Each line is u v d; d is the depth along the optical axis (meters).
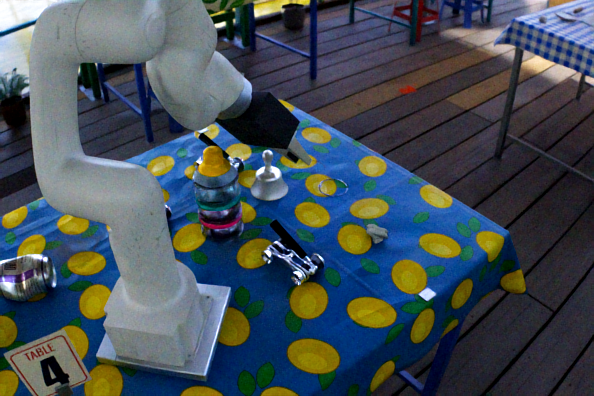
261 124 0.800
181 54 0.634
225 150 1.165
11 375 0.674
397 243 0.915
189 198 1.026
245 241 0.925
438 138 2.610
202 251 0.905
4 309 0.780
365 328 0.766
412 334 0.805
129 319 0.663
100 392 0.666
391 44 3.675
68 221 0.971
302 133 1.220
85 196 0.577
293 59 3.434
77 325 0.763
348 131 2.660
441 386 1.466
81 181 0.579
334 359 0.721
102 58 0.530
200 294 0.793
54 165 0.586
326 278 0.851
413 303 0.802
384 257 0.887
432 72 3.276
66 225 0.961
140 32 0.505
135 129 2.723
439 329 0.877
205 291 0.805
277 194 1.019
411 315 0.783
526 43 2.009
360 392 0.776
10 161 2.508
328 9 4.360
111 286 0.834
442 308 0.844
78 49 0.523
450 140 2.595
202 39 0.647
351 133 2.644
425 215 0.975
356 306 0.801
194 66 0.648
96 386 0.674
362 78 3.184
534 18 2.040
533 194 2.220
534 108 2.903
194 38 0.636
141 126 2.747
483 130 2.681
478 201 2.188
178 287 0.696
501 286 1.001
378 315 0.785
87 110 2.936
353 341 0.747
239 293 0.826
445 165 2.411
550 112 2.869
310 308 0.800
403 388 1.483
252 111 0.803
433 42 3.732
